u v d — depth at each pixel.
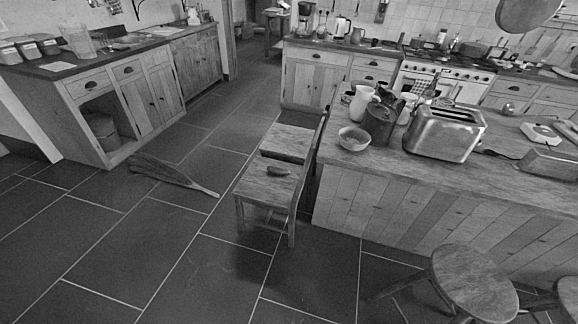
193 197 1.942
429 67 2.402
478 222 1.363
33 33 1.774
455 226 1.432
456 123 0.915
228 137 2.630
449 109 1.003
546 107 2.363
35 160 2.123
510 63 2.298
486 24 2.511
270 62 4.708
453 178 0.953
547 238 1.302
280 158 1.767
